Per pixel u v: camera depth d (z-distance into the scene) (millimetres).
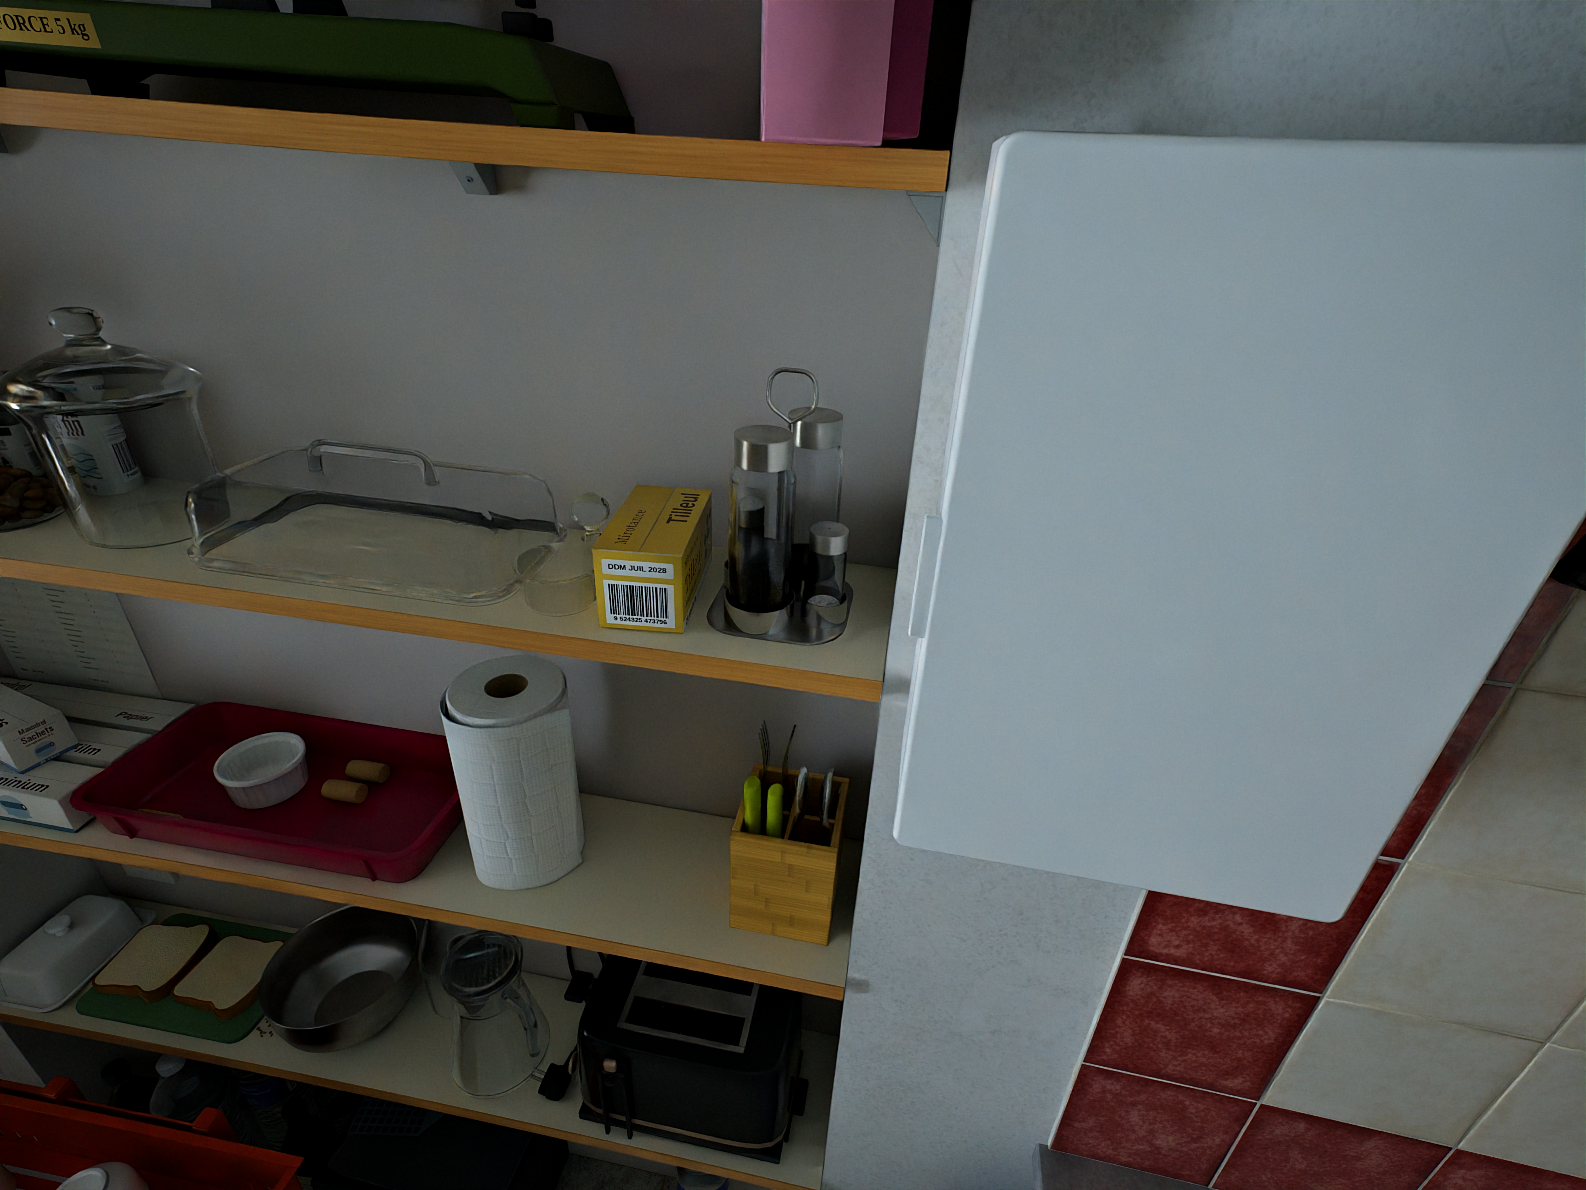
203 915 1237
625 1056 901
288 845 808
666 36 568
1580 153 266
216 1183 948
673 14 561
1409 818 552
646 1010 958
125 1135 924
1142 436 332
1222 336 309
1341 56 371
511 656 818
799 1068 1040
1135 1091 751
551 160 442
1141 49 382
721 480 728
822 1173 977
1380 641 357
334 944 1154
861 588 699
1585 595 460
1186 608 366
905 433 675
